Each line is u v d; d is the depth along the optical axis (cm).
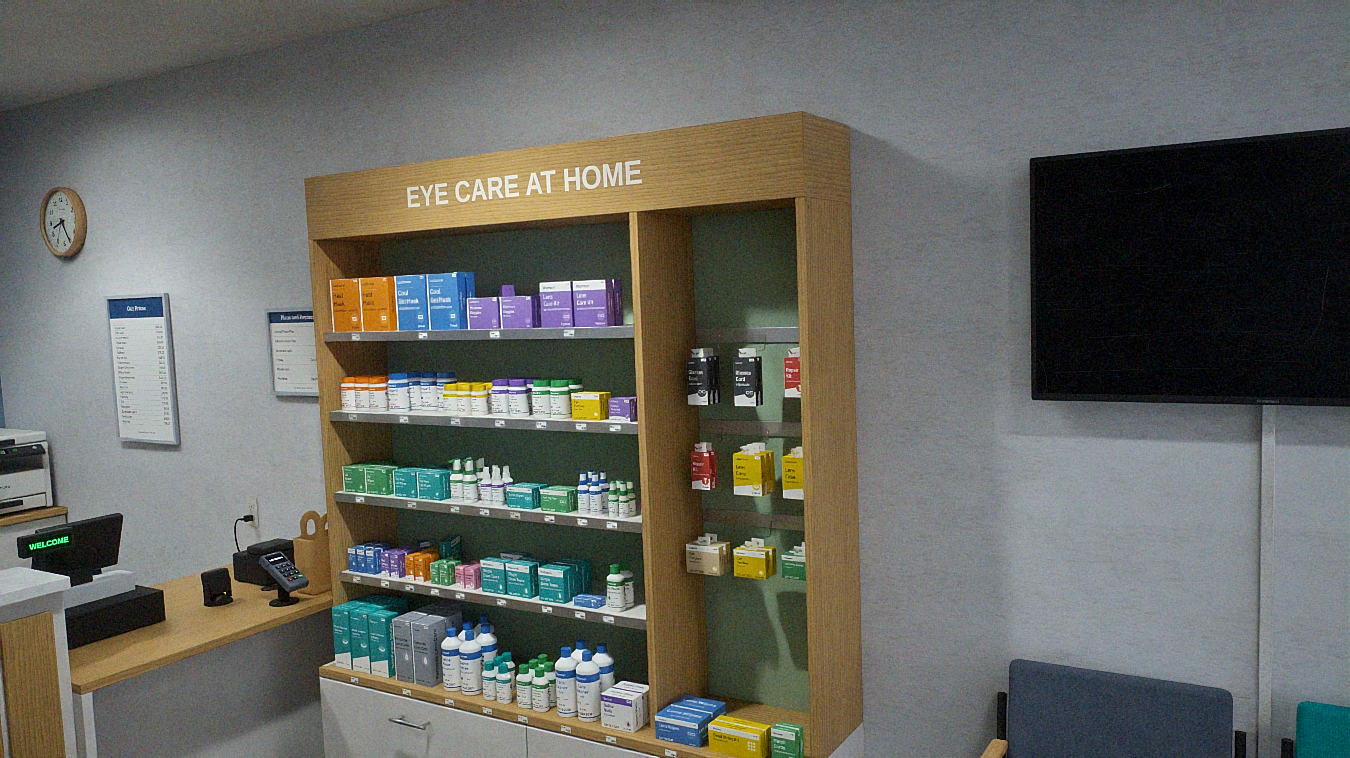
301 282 384.5
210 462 423.4
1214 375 224.0
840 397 265.9
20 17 330.5
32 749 281.2
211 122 402.6
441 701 313.7
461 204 300.8
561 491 296.6
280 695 371.1
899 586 274.1
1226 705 226.9
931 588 269.6
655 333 278.5
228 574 365.5
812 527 252.4
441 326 314.5
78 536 329.3
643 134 266.6
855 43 266.3
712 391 282.9
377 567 341.2
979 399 258.5
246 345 404.4
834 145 260.4
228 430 415.3
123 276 442.6
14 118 475.1
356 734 335.0
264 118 386.5
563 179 281.1
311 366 384.1
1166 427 237.0
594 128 310.5
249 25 350.3
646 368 274.9
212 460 422.6
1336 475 220.7
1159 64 230.7
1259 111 221.7
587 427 286.7
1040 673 247.1
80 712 290.4
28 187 474.5
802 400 250.5
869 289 270.6
